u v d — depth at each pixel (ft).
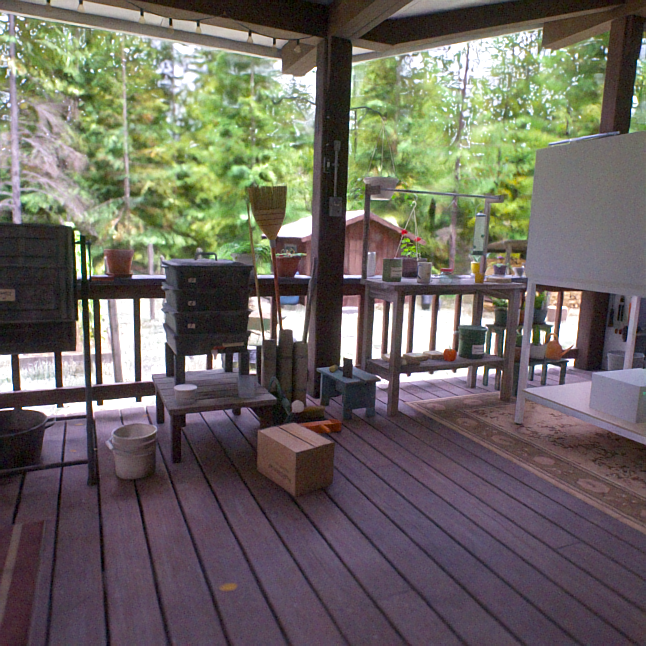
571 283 8.949
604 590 5.435
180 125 70.829
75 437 8.960
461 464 8.391
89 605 4.974
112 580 5.342
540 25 15.859
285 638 4.730
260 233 60.911
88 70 61.813
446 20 11.419
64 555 5.722
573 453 8.917
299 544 6.072
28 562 5.543
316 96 10.857
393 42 10.998
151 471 7.682
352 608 5.052
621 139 7.971
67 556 5.706
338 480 7.697
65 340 7.403
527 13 12.240
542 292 13.082
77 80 64.566
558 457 8.732
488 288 10.961
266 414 8.574
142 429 7.970
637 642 4.738
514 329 11.472
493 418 10.556
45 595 5.090
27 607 4.890
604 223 8.280
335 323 11.450
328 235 11.055
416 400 11.647
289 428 7.966
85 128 62.565
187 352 8.631
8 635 4.543
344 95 10.695
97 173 60.314
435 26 11.334
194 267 8.401
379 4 8.843
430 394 12.138
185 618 4.846
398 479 7.792
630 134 7.837
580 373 14.584
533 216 9.599
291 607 5.036
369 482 7.668
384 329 12.525
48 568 5.495
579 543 6.275
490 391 12.540
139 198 57.664
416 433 9.660
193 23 11.459
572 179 8.800
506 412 10.956
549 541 6.297
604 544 6.270
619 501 7.294
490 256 73.724
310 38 10.440
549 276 9.333
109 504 6.816
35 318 6.931
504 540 6.287
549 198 9.252
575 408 8.987
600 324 14.834
